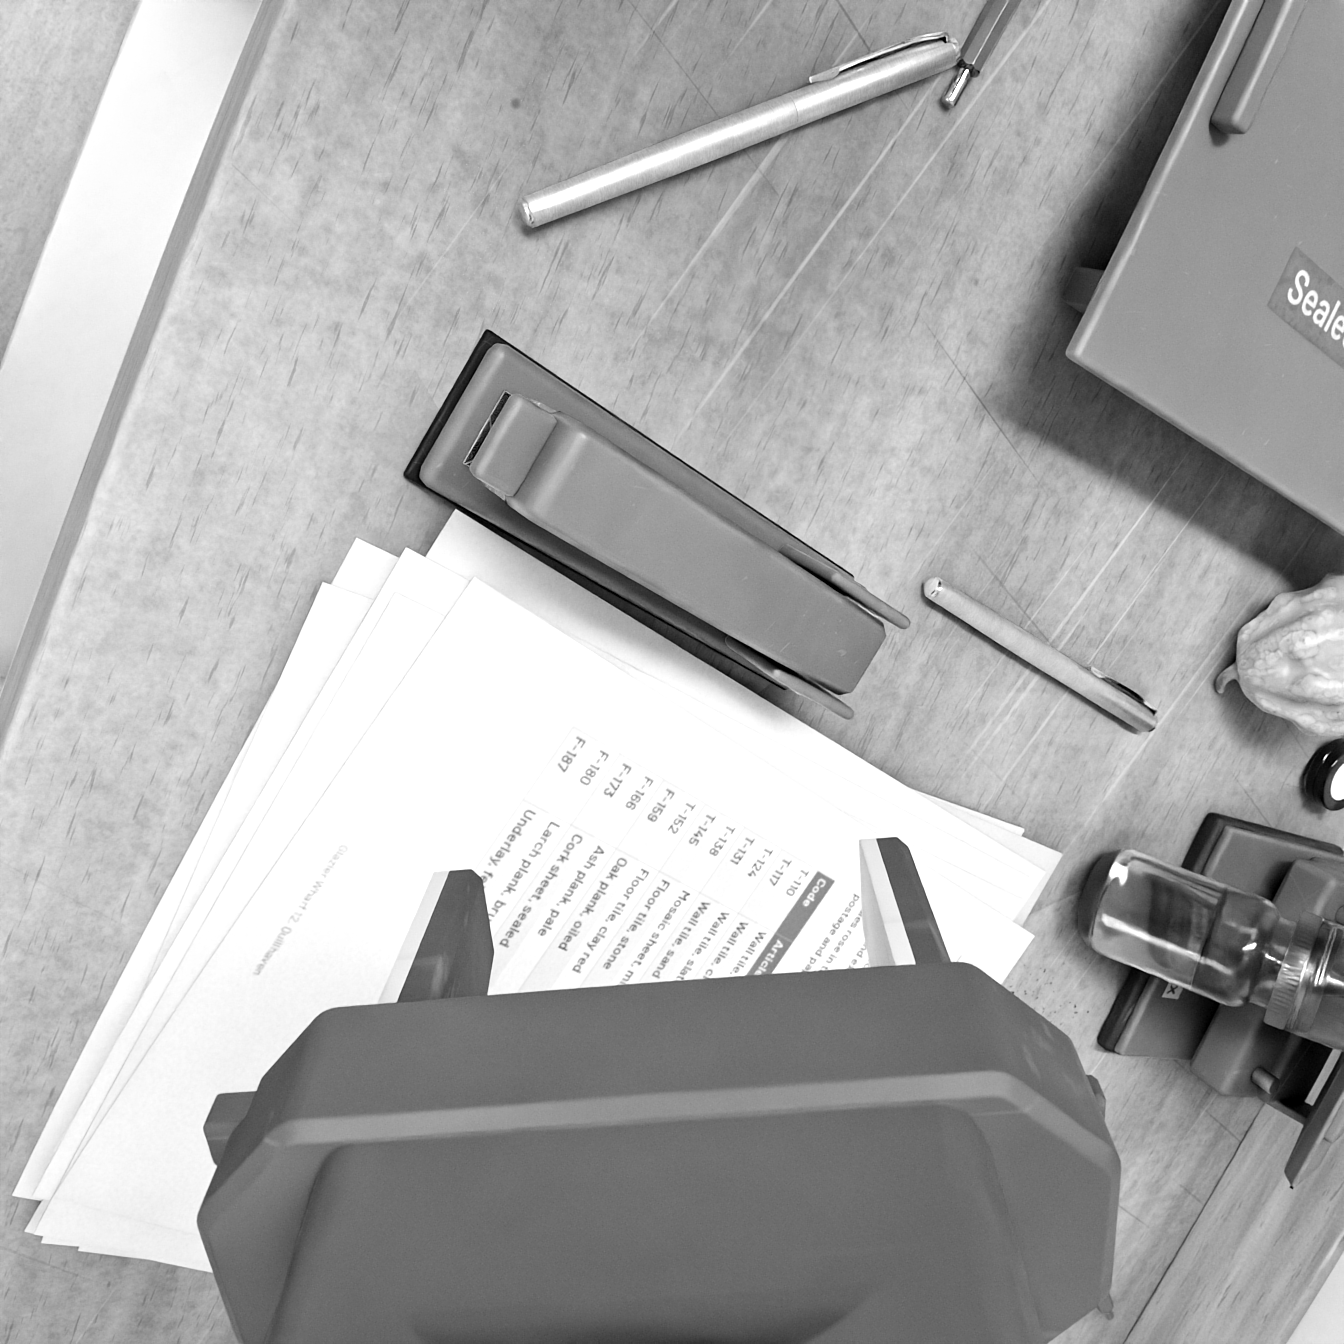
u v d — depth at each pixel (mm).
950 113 387
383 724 363
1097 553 483
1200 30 421
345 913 378
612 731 400
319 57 302
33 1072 356
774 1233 145
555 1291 140
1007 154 402
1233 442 429
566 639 381
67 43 1007
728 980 182
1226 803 576
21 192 1030
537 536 359
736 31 348
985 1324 132
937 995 175
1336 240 419
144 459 315
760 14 349
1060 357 441
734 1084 163
